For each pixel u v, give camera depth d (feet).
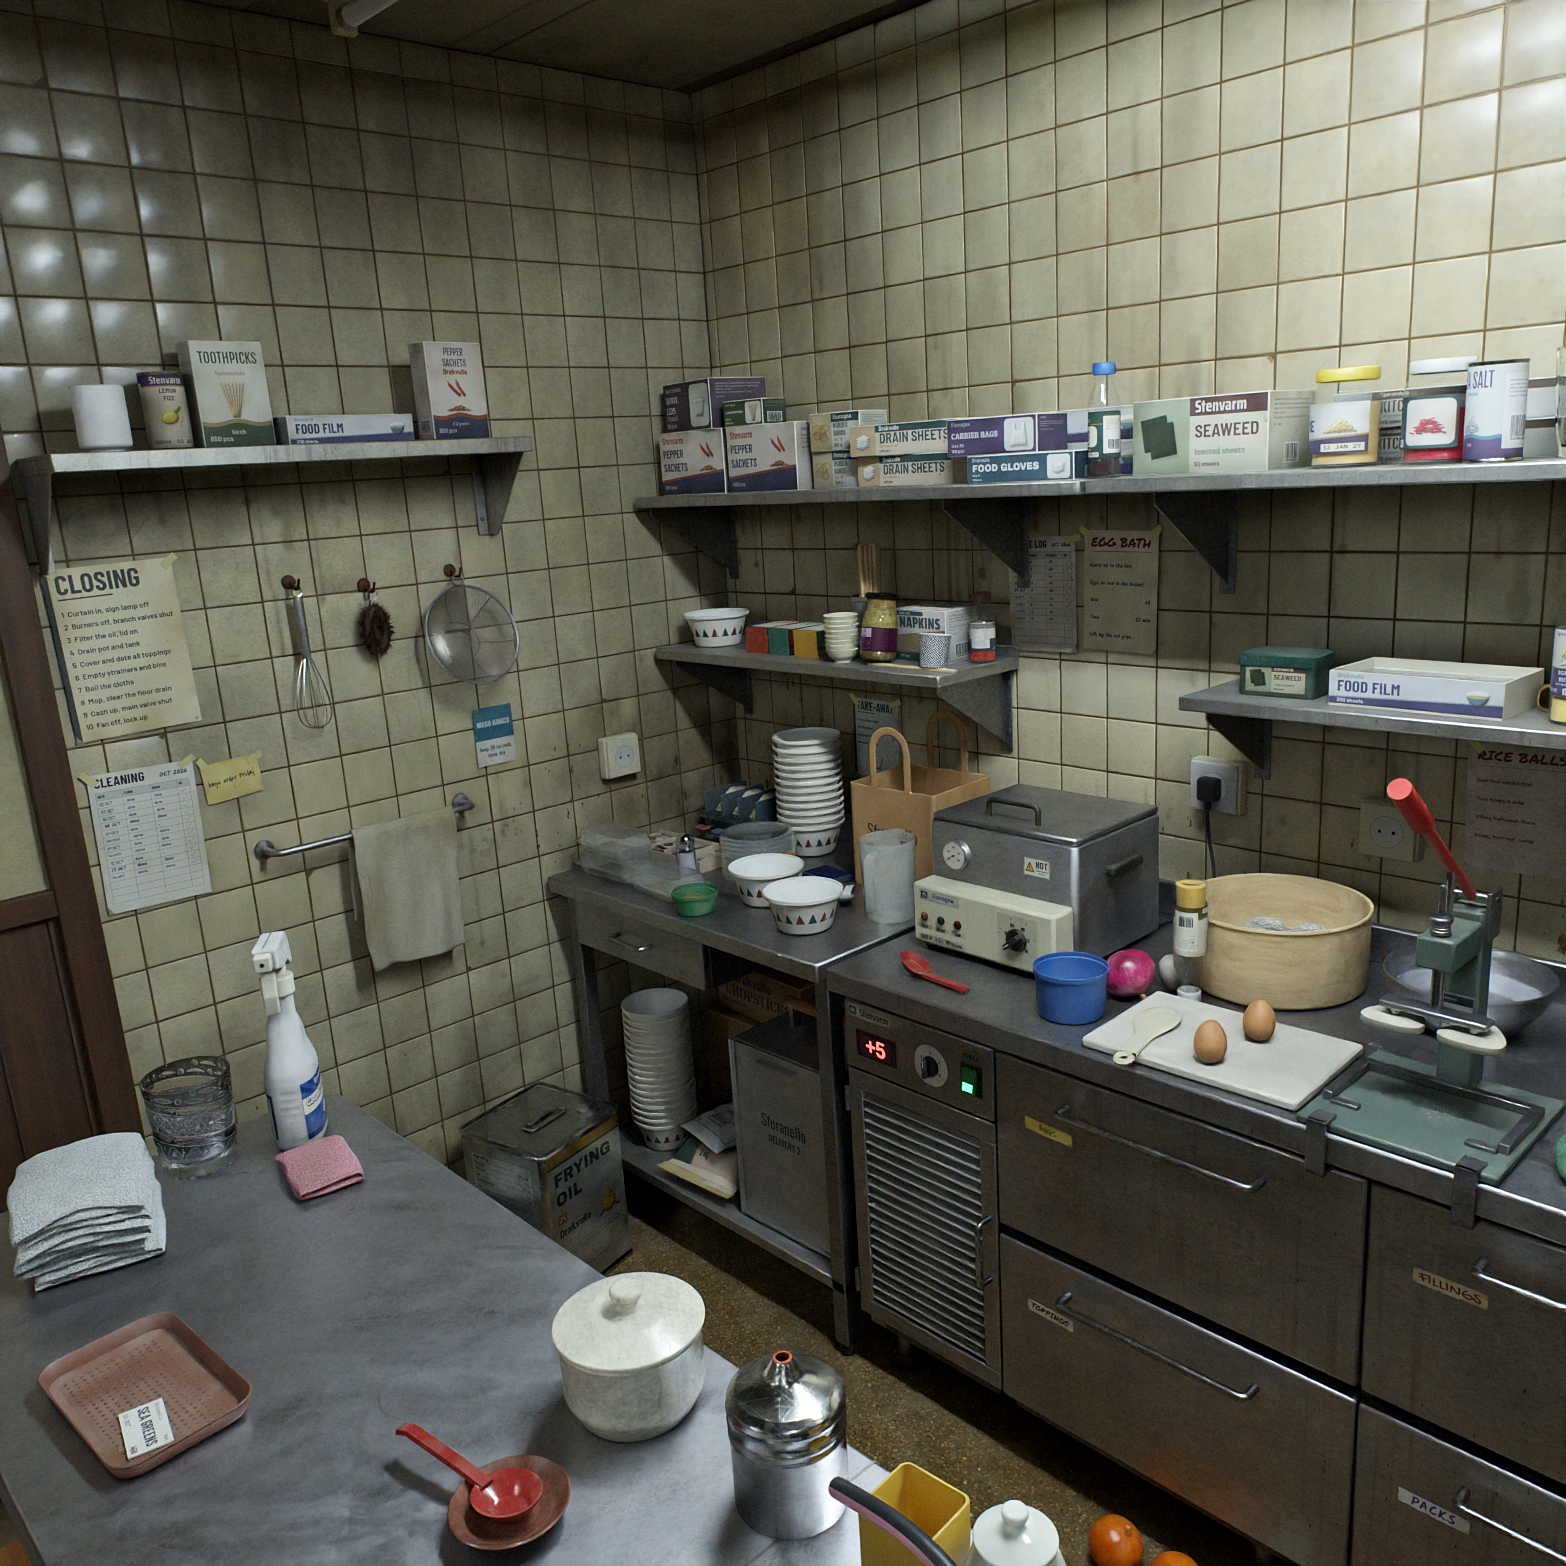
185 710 7.306
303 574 7.677
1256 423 6.022
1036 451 6.731
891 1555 2.509
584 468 8.917
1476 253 5.779
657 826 9.794
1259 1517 5.885
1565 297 5.567
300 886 7.927
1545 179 5.527
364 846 7.922
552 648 8.935
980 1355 7.057
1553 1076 5.461
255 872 7.724
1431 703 5.743
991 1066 6.510
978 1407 7.452
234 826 7.601
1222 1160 5.620
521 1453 2.982
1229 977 6.319
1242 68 6.339
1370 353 6.188
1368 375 5.624
